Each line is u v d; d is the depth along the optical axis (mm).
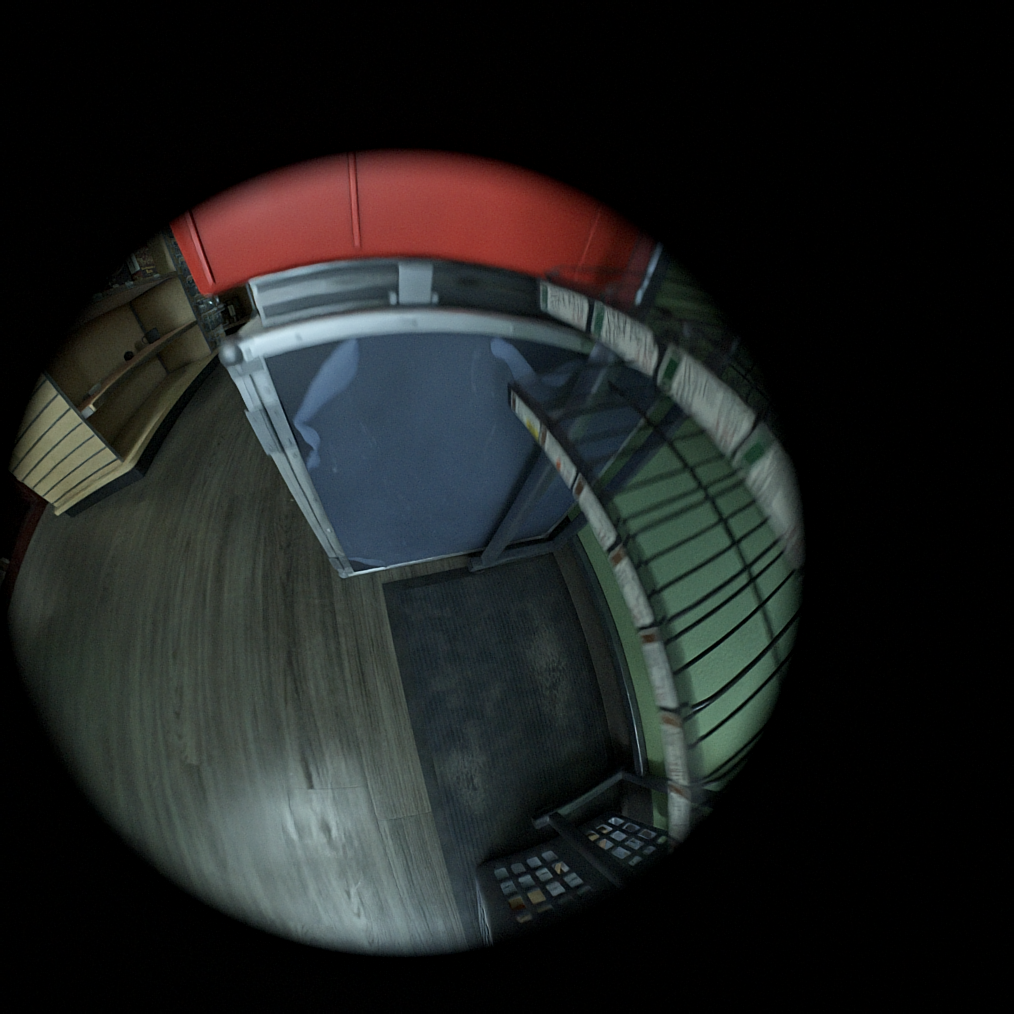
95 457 533
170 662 439
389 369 170
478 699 433
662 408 215
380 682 455
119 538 606
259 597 528
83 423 400
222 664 453
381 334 141
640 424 250
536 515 469
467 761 375
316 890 218
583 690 423
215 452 774
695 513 208
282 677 451
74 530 635
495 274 116
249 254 73
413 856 277
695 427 174
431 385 191
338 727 411
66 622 434
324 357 149
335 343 141
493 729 403
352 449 242
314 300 122
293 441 210
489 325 141
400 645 486
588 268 61
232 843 252
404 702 438
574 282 59
